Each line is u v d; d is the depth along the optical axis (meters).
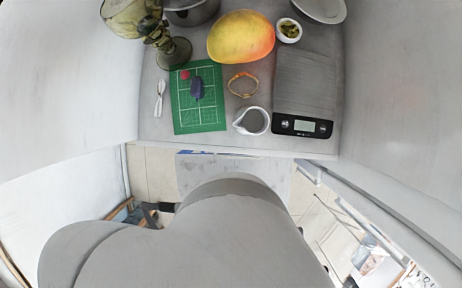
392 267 0.977
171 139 0.370
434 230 0.095
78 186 0.678
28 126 0.074
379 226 0.236
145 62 0.329
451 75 0.058
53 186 0.468
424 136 0.128
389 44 0.171
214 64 0.334
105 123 0.239
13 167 0.051
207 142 0.373
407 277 0.758
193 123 0.361
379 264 1.136
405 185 0.190
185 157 0.567
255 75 0.344
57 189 0.496
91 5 0.110
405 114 0.168
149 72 0.335
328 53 0.331
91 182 0.810
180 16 0.258
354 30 0.265
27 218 0.238
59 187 0.514
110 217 0.940
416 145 0.145
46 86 0.093
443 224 0.079
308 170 0.658
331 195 1.364
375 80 0.235
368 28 0.215
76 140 0.168
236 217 0.052
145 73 0.335
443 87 0.079
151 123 0.361
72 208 0.598
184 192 0.595
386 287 0.893
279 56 0.317
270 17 0.312
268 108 0.360
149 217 0.115
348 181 0.397
